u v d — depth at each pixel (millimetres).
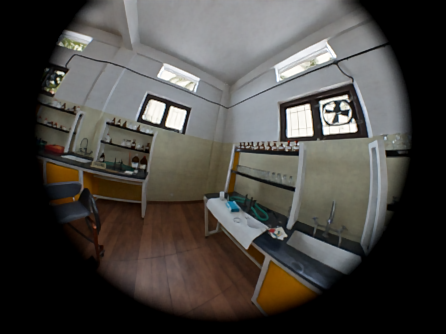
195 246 846
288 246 359
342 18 493
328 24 677
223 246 914
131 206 1174
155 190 1594
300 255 275
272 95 1589
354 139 543
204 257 704
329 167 699
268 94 1672
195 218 1466
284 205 967
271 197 1154
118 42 1156
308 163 903
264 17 962
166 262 528
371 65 379
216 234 1142
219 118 2619
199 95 2393
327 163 727
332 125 794
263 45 1465
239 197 1116
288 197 968
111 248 397
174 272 450
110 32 996
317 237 370
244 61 1960
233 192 1356
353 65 540
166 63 1858
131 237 642
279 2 694
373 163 284
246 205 951
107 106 1190
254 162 1598
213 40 1534
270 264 310
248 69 2177
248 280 448
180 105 2186
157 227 983
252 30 1225
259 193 1332
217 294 318
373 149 299
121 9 578
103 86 1090
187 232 1071
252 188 1469
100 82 1046
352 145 551
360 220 309
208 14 1036
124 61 1298
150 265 435
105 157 1123
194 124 2259
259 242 426
